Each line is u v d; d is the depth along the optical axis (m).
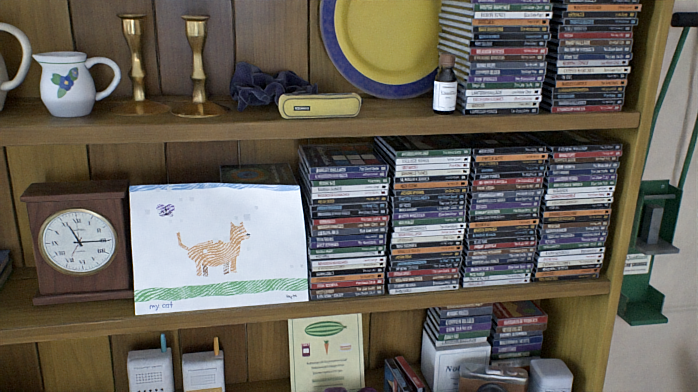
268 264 1.028
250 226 1.021
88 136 0.884
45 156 1.094
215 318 1.014
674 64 1.265
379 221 1.024
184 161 1.142
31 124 0.881
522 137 1.095
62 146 1.093
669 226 1.423
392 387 1.251
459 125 0.986
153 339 1.248
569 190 1.077
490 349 1.286
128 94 1.087
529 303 1.344
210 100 1.072
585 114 1.023
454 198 1.036
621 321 1.531
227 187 1.022
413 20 1.116
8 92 1.049
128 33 0.932
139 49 0.952
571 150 1.049
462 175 1.030
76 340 1.216
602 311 1.175
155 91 1.094
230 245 1.015
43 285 1.017
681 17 1.220
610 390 1.597
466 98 0.979
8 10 1.011
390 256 1.054
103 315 0.995
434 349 1.270
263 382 1.321
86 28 1.041
